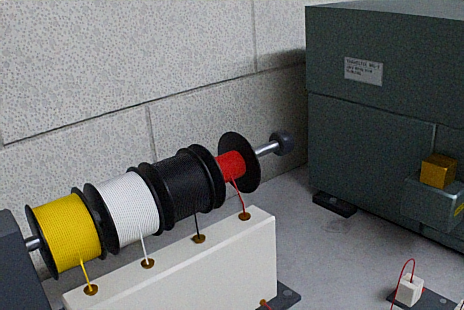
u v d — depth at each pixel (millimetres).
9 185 483
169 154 626
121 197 342
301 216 633
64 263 314
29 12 439
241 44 650
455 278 476
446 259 510
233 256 400
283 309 453
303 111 789
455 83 439
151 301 351
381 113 534
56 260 308
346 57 548
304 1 707
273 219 423
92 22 492
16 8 428
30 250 315
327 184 655
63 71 488
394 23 475
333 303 463
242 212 428
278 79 723
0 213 307
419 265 506
